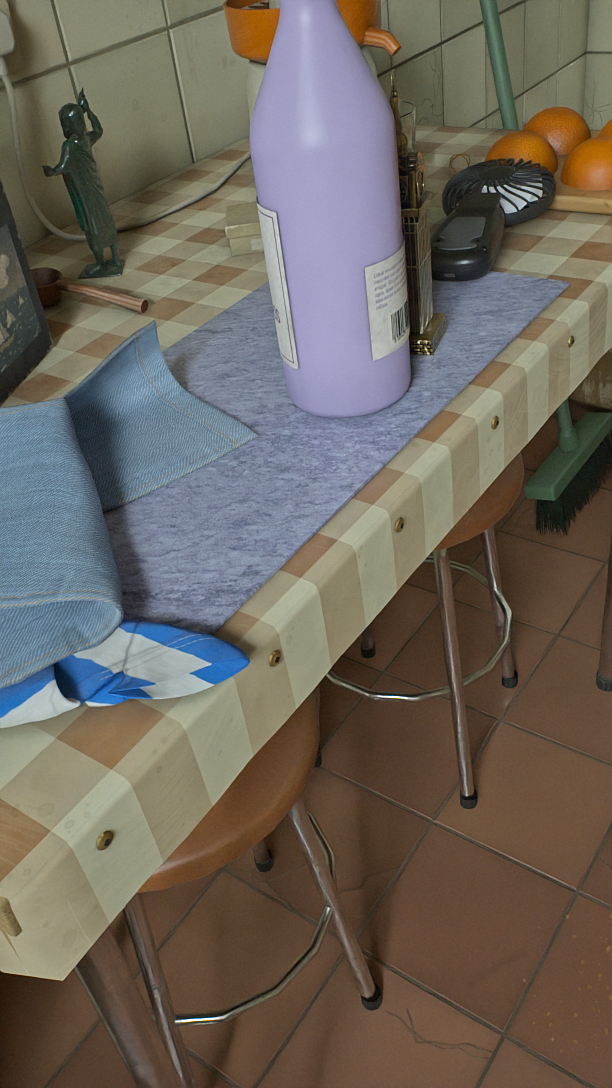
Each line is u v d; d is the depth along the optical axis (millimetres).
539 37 1747
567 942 1112
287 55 502
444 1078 1013
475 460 618
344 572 517
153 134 1063
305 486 563
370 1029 1062
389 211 547
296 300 571
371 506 545
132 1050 581
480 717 1390
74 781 414
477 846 1225
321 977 1115
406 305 596
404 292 588
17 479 548
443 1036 1047
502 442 647
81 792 409
